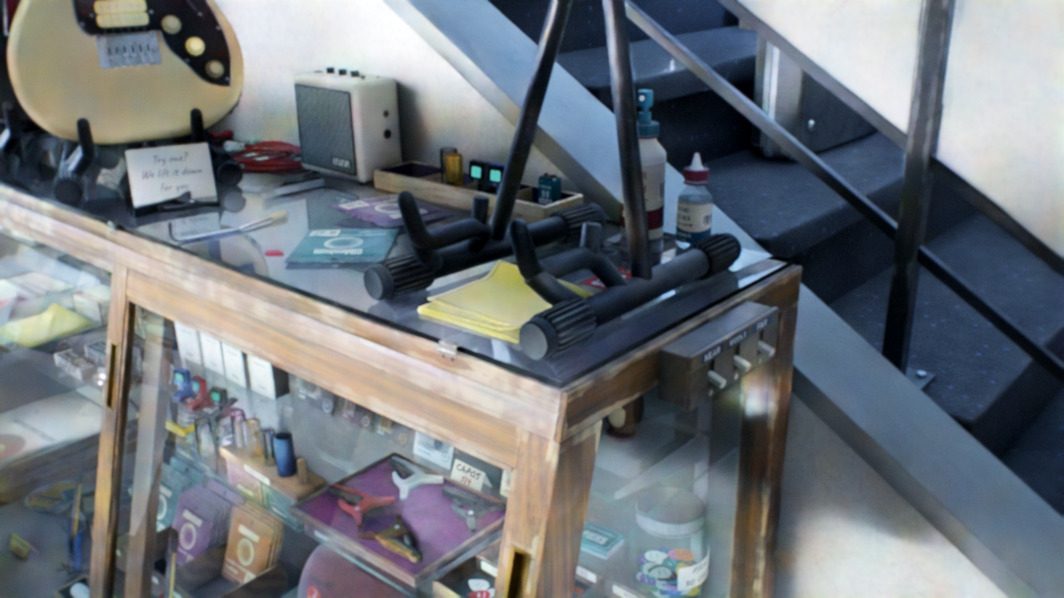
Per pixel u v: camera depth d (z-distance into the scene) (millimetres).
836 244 1534
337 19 1538
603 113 1398
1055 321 1476
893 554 1145
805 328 1212
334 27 1548
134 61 1393
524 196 1302
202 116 1406
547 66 988
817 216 1405
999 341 1409
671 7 2047
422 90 1454
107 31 1384
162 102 1419
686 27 2106
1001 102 1098
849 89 1209
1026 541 1085
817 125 1713
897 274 1226
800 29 1230
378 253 1117
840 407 1125
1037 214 1106
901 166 1676
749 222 1376
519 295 982
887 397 1176
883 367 1218
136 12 1393
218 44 1445
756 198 1496
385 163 1455
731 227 1314
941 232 1908
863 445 1117
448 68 1405
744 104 1307
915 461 1109
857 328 1463
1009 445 1477
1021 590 1040
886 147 1819
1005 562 1045
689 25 2112
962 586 1098
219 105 1451
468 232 995
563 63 1668
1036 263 1726
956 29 1108
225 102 1454
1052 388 1624
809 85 1655
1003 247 1813
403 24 1442
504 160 1383
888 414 1152
